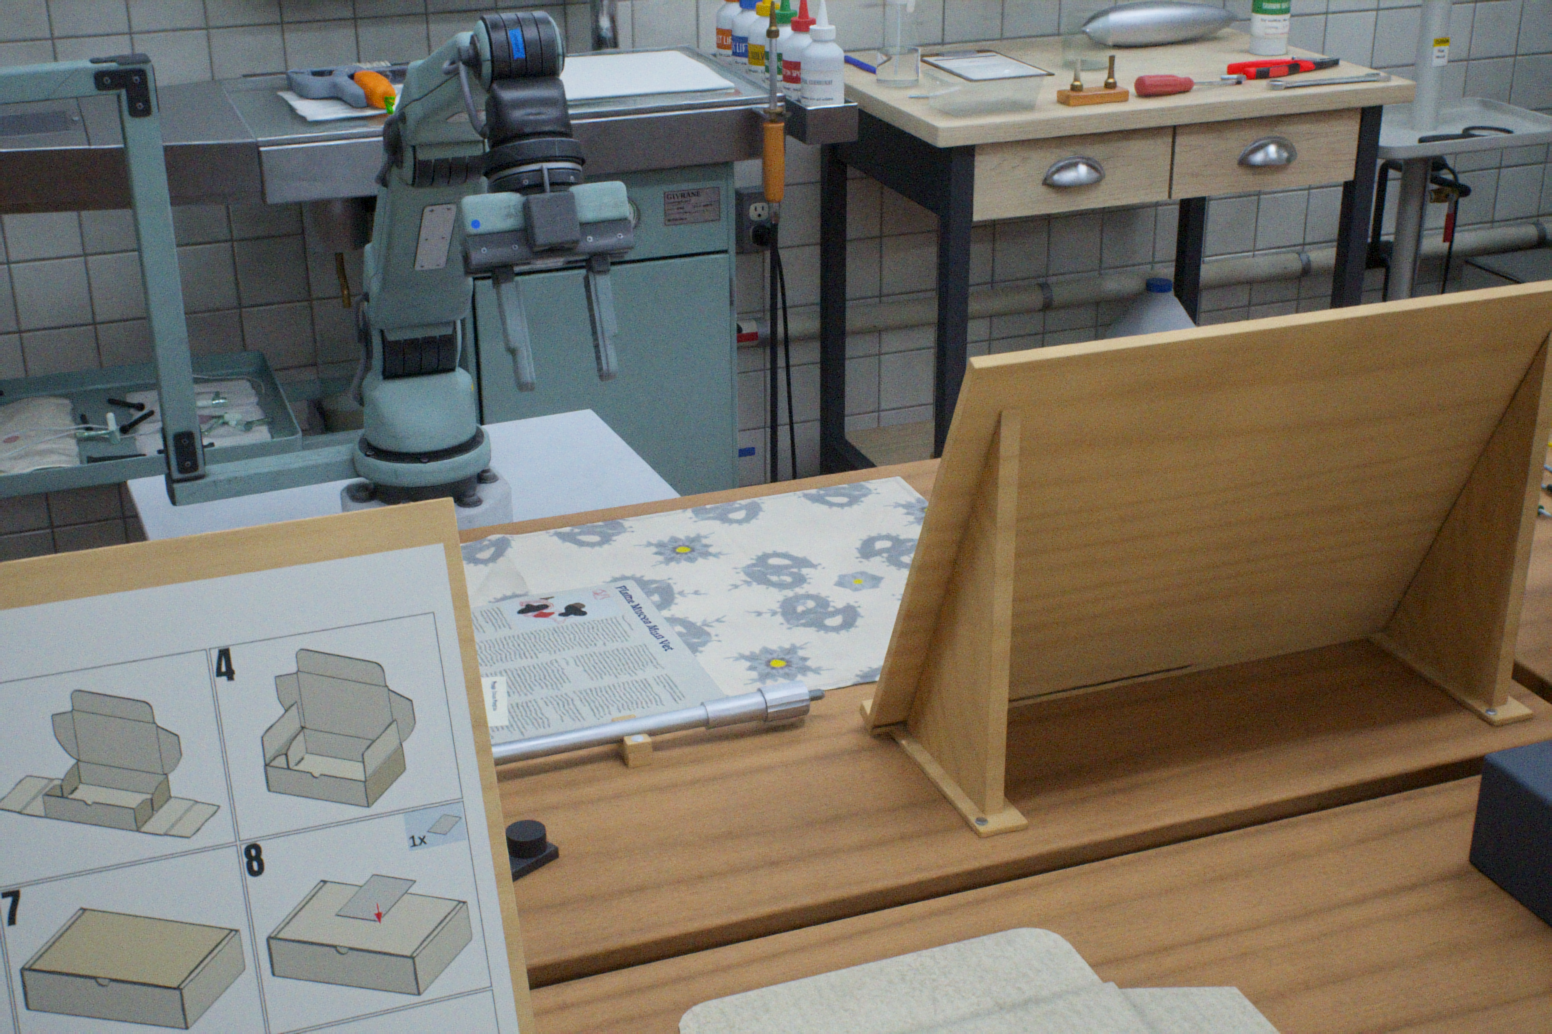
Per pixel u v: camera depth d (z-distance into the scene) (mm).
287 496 2154
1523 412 1267
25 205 2543
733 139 2758
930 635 1256
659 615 1485
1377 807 1234
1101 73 3125
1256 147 3006
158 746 869
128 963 862
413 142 1606
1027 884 1160
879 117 2972
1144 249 3733
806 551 1591
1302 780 1264
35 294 3064
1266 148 3003
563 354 2828
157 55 2996
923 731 1293
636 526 1640
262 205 3134
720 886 1161
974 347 3684
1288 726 1327
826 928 1122
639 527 1638
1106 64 3192
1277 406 1198
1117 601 1298
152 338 1904
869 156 3144
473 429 2017
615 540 1615
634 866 1182
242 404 2915
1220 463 1222
